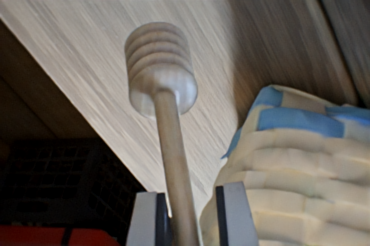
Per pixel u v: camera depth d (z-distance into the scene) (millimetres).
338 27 345
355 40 350
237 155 364
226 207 194
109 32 386
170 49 252
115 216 2686
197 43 378
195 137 453
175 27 261
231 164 376
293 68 377
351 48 355
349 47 355
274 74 385
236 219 188
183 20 365
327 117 355
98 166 2420
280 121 355
